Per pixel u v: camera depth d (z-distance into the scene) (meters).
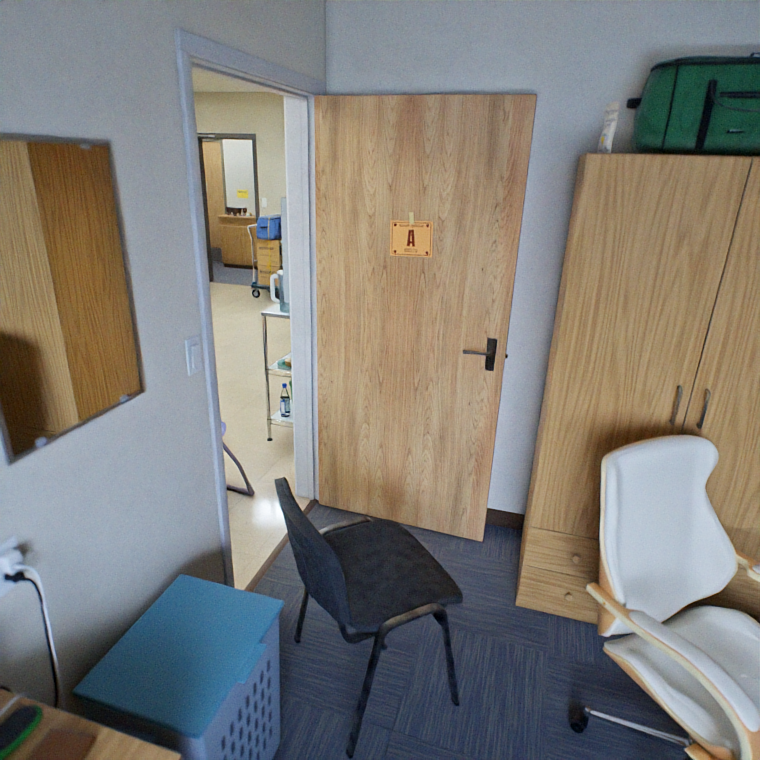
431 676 2.046
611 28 2.042
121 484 1.491
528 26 2.116
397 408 2.674
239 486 3.196
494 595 2.443
